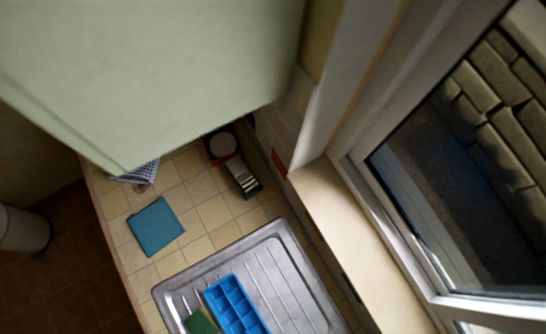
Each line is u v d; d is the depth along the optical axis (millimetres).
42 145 1352
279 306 840
